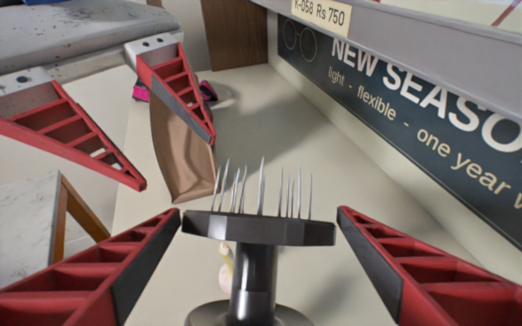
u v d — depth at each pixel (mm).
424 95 289
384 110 357
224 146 454
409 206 337
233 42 705
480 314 66
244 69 746
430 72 95
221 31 676
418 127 308
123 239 95
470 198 266
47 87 130
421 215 325
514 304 65
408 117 319
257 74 712
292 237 98
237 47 718
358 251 99
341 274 270
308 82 559
